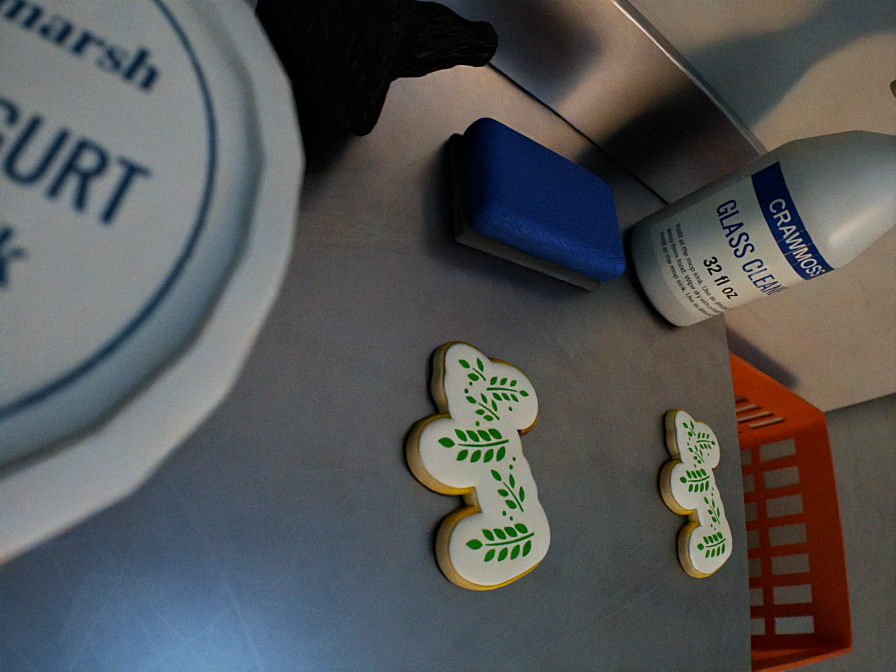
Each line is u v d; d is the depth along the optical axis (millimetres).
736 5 326
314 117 260
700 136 401
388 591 208
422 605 215
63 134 71
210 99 89
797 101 384
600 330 347
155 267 75
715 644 326
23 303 62
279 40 217
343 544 204
